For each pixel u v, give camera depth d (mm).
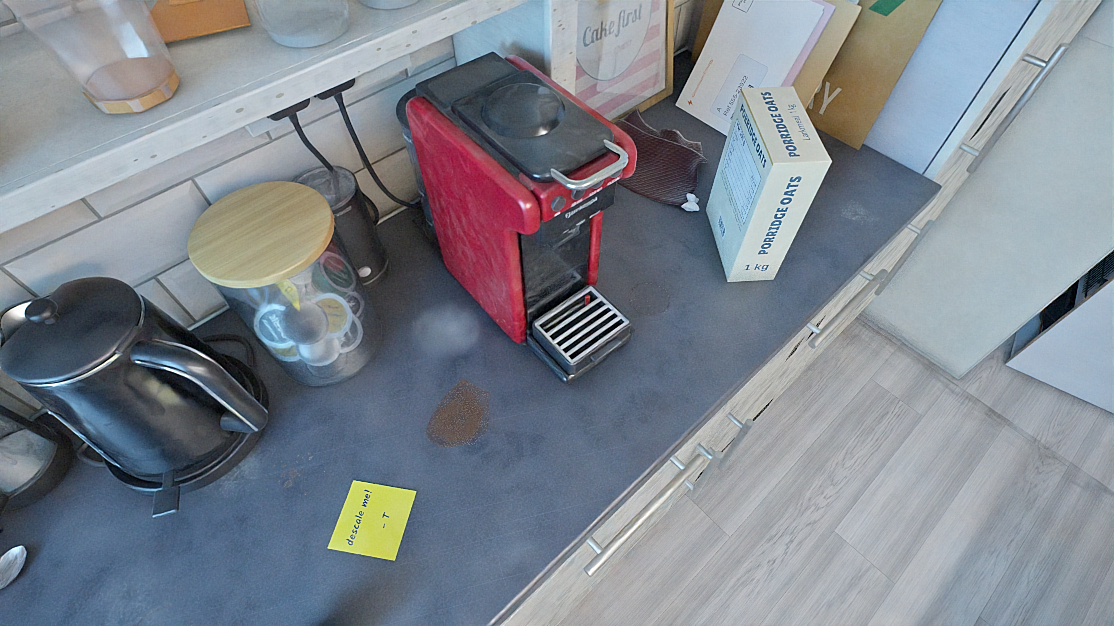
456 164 579
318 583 600
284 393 728
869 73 928
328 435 696
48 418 707
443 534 629
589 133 540
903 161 986
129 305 537
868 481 1590
